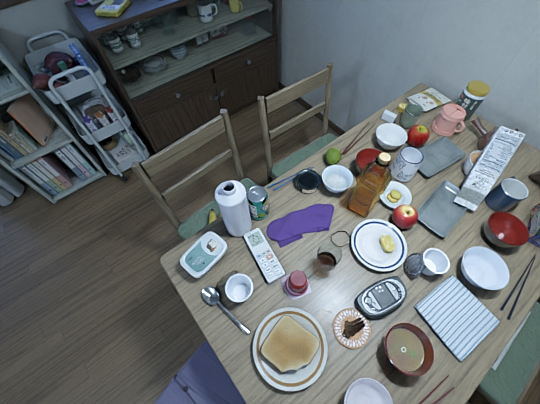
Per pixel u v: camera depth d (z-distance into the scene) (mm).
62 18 1428
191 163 1936
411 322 742
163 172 1898
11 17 1304
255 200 825
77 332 1369
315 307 767
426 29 1192
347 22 1486
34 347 1335
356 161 954
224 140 2047
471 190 874
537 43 935
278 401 654
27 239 1641
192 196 1792
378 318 749
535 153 1052
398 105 1202
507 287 787
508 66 1034
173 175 1883
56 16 1408
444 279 802
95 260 1569
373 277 809
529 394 1211
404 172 945
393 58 1390
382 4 1284
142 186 1838
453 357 697
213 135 1070
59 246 1616
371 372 683
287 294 785
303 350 679
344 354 705
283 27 1909
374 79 1552
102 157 1822
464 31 1085
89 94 1718
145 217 1714
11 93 1280
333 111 1983
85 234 1656
